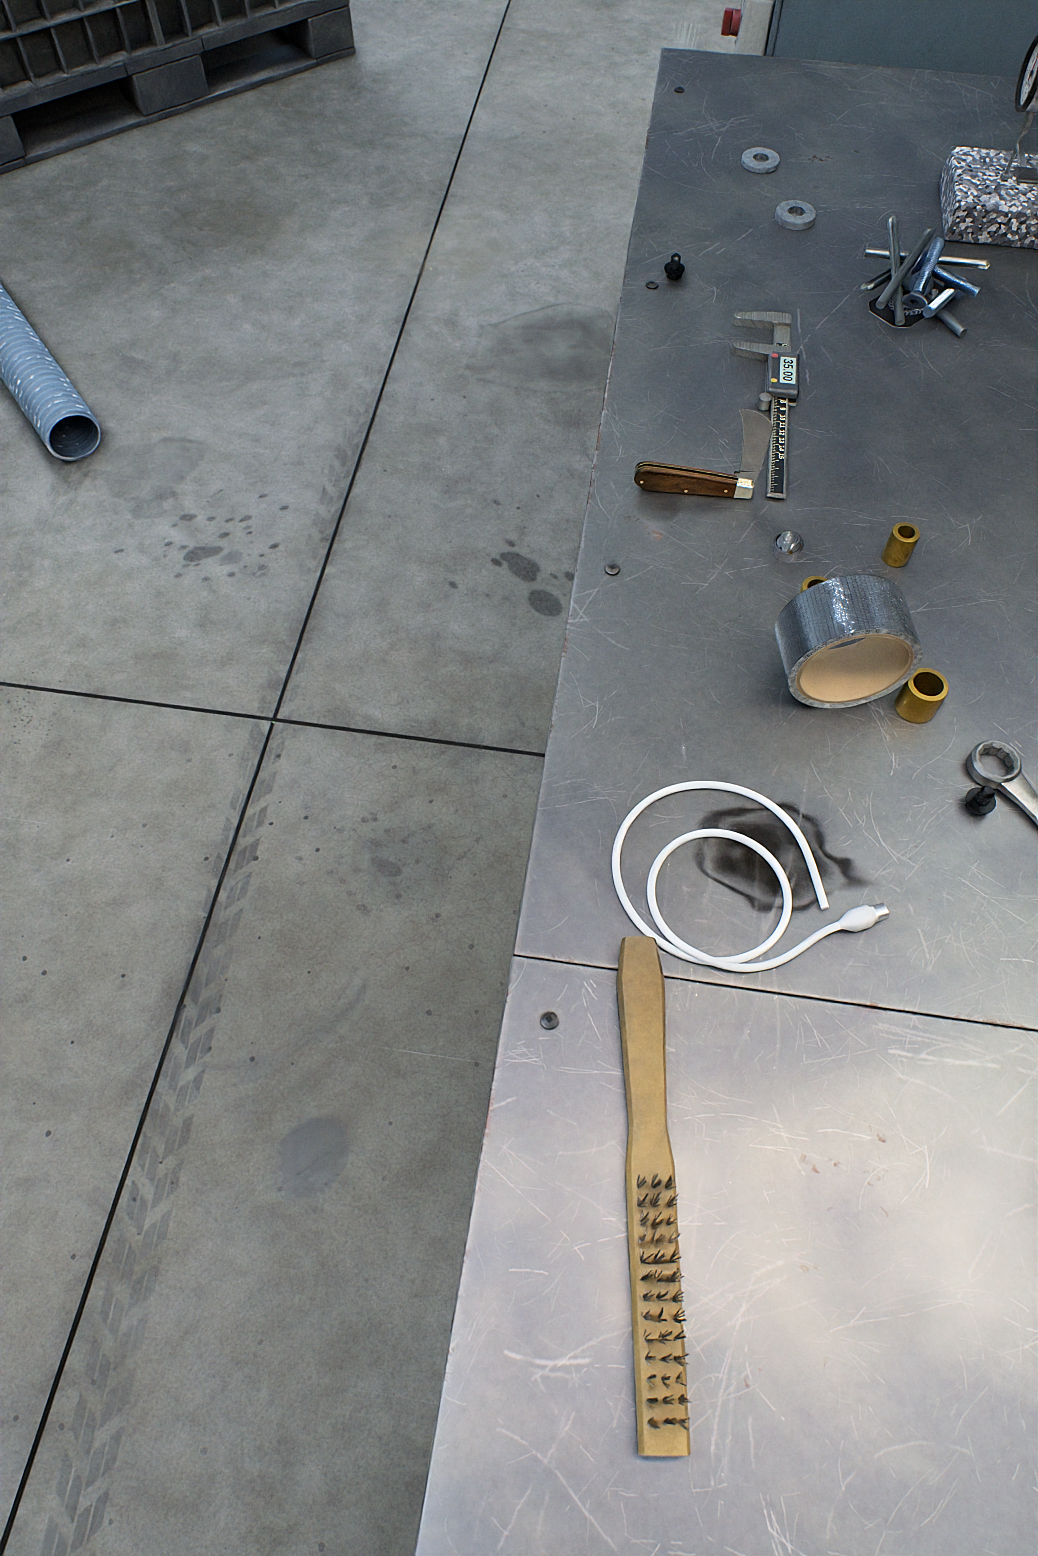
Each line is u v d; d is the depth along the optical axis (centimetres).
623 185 271.2
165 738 182.4
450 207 265.3
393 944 163.4
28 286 246.7
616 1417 54.8
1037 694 79.0
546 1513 52.6
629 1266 58.5
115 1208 143.8
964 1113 63.0
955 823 73.3
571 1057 64.5
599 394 229.7
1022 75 101.6
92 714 184.8
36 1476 127.5
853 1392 55.5
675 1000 66.4
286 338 238.1
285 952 162.5
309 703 186.6
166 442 220.3
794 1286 58.1
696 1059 64.5
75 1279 138.7
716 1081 63.8
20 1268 139.3
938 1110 63.1
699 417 94.4
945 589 84.3
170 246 255.4
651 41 309.9
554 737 76.5
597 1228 59.5
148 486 213.6
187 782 177.9
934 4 132.6
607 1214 59.9
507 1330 56.8
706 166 115.2
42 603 197.6
